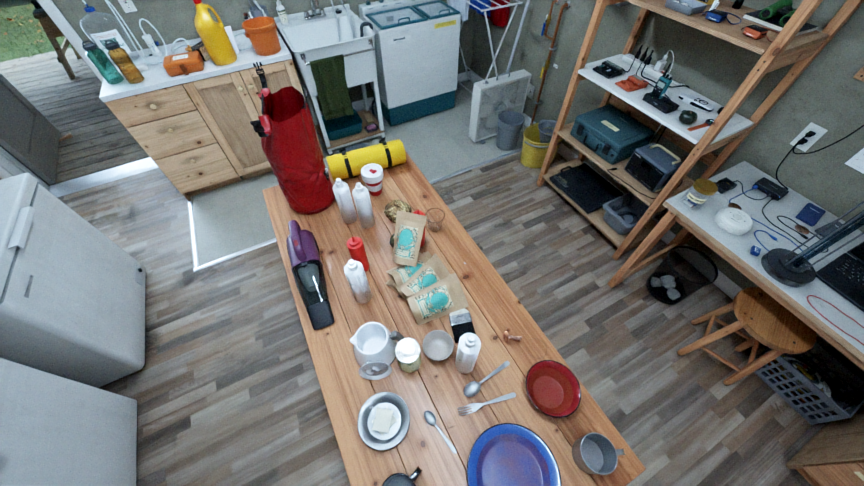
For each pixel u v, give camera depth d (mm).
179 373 1760
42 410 1168
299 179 1268
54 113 3355
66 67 3701
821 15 1273
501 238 2303
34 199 1474
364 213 1308
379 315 1144
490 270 1253
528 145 2593
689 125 1531
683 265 2154
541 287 2064
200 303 2014
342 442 913
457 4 2703
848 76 1271
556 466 856
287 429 1597
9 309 1175
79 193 2619
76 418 1283
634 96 1689
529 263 2174
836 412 1463
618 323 1914
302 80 2475
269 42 2066
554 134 2243
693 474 1469
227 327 1918
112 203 2546
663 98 1613
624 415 1621
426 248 1318
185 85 1994
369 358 963
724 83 1643
